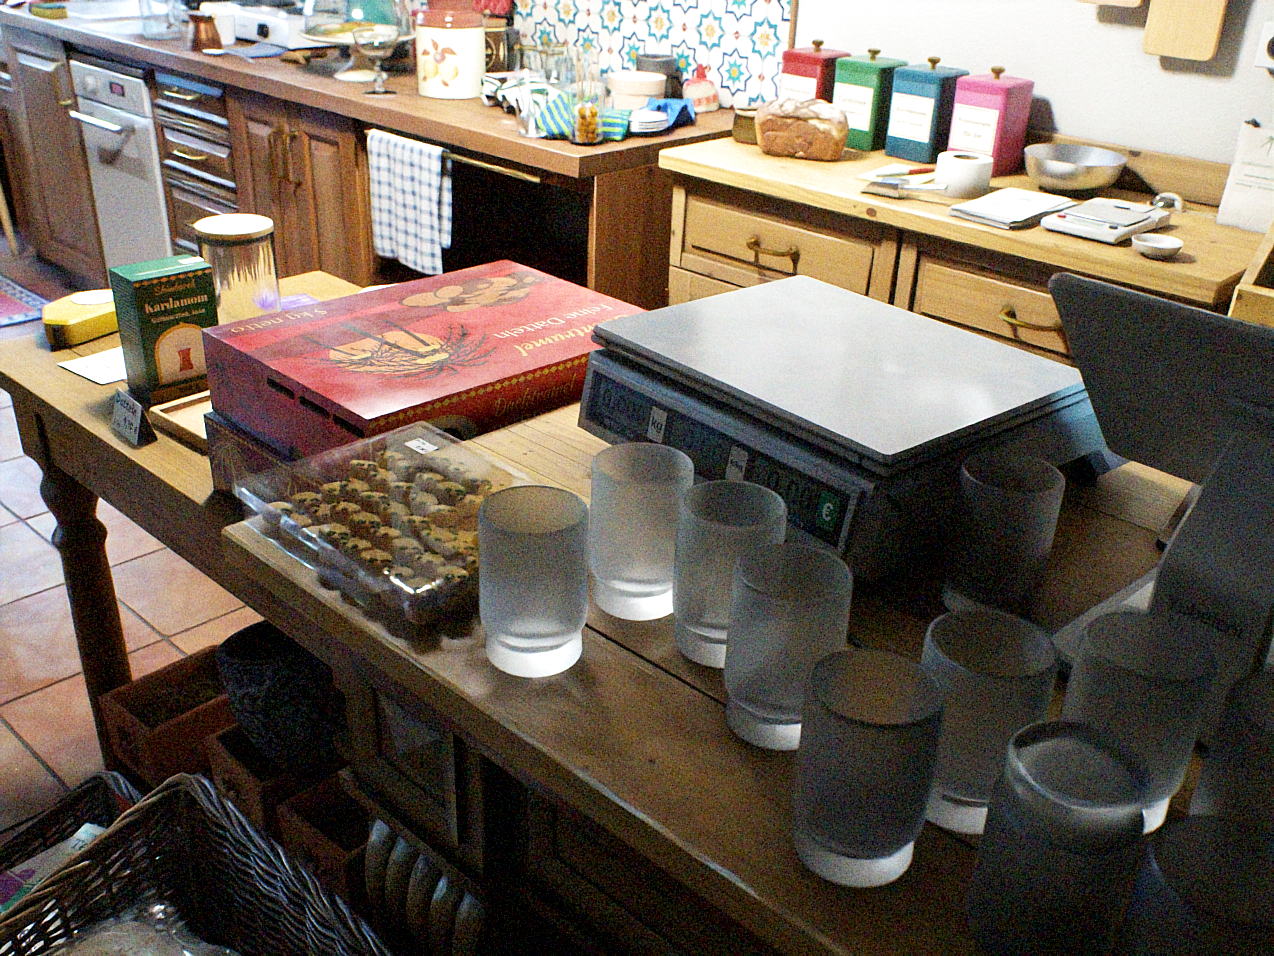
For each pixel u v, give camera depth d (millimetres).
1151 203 2079
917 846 688
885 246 2102
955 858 680
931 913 644
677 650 848
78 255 4066
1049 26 2215
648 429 1016
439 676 814
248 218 1695
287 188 3051
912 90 2290
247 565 962
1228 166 2068
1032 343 1974
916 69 2292
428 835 994
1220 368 736
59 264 4195
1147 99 2139
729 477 953
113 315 1728
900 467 856
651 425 1012
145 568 2697
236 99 3082
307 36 2817
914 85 2284
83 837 1589
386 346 1236
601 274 2437
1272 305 1660
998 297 1989
